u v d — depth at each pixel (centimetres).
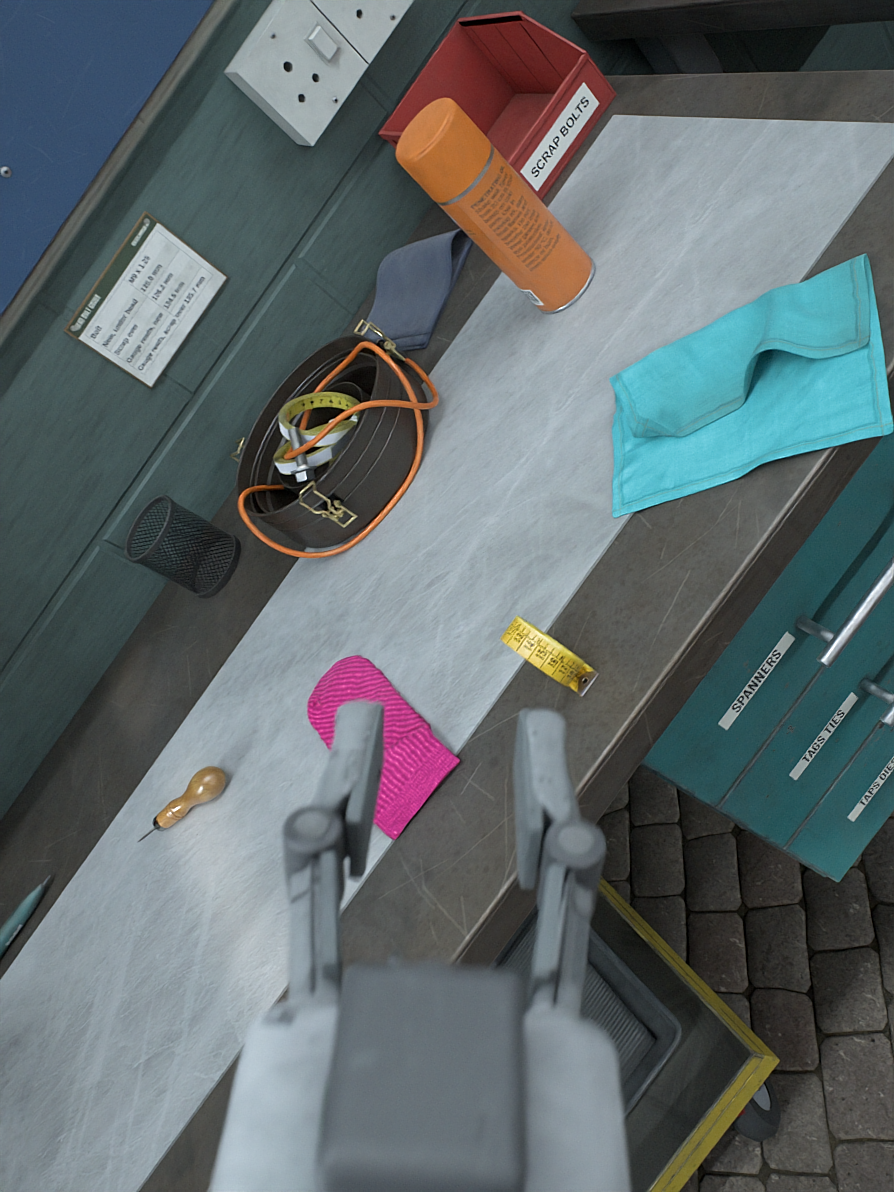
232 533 114.1
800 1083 132.2
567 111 97.9
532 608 75.1
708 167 84.4
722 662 73.7
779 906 144.9
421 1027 16.1
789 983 138.8
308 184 109.0
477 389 93.0
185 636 110.7
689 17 100.5
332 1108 15.0
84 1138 83.2
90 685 120.7
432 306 104.9
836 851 94.8
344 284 115.8
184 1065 78.8
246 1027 75.9
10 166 91.8
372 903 73.1
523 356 90.4
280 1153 16.4
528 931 146.7
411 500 92.2
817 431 64.6
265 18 98.4
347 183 111.3
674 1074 123.6
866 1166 123.0
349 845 24.7
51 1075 90.4
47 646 115.9
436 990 16.6
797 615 76.0
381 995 16.5
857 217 70.8
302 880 23.3
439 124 76.3
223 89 100.8
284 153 106.4
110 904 96.3
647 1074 125.7
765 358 70.5
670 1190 119.8
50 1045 92.6
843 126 75.5
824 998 134.8
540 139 97.8
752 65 131.7
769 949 142.7
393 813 74.1
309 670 91.2
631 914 138.4
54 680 118.1
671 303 79.8
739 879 150.8
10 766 119.8
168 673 109.6
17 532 108.8
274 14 96.8
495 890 66.0
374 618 88.0
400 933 70.0
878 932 133.9
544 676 71.6
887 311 65.4
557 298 88.2
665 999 128.7
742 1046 119.6
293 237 110.6
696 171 85.2
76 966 95.6
